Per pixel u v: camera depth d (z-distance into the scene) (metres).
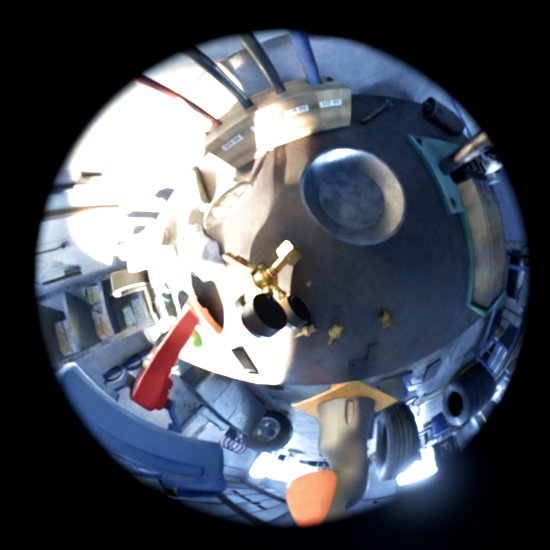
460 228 0.078
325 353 0.229
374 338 0.192
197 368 1.319
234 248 0.247
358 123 0.106
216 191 0.237
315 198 0.162
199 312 0.276
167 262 0.291
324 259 0.198
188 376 1.130
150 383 0.060
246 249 0.239
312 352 0.238
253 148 0.163
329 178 0.154
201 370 1.269
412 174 0.105
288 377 0.276
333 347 0.221
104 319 0.276
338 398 0.304
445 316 0.123
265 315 0.133
